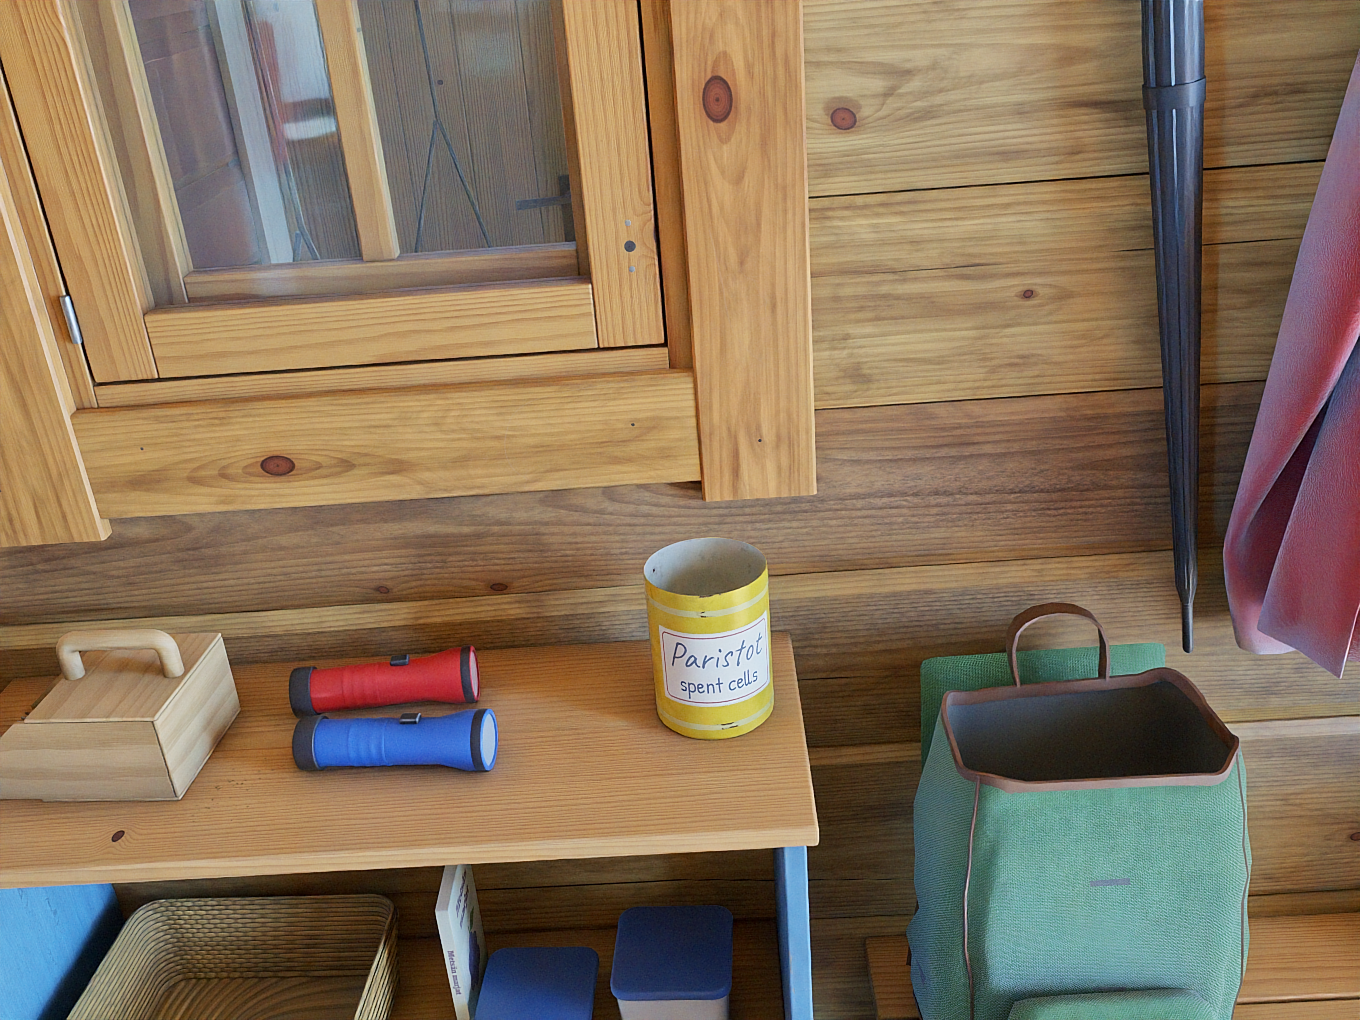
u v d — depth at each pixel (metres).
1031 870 1.076
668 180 1.117
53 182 1.121
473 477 1.226
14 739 1.110
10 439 1.209
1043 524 1.262
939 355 1.186
